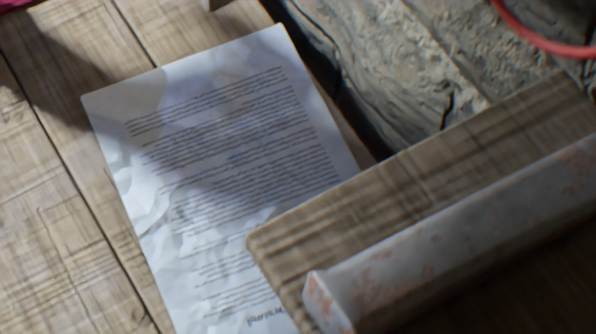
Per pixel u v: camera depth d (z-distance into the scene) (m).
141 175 1.143
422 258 0.696
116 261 1.106
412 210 0.749
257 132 1.150
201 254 1.097
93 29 1.234
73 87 1.203
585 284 0.713
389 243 0.702
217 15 1.223
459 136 0.770
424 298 0.687
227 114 1.166
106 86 1.199
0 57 1.231
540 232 0.708
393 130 1.142
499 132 0.768
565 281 0.715
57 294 1.097
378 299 0.683
